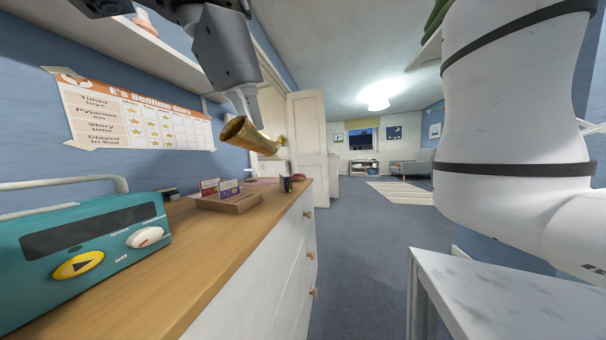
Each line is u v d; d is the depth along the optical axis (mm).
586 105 343
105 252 119
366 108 2748
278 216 240
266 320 198
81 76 253
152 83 353
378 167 3286
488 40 149
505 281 204
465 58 169
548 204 131
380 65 1401
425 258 255
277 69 1164
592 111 341
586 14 121
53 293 96
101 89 274
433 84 1865
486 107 161
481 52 156
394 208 1419
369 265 719
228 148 594
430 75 1635
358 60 1310
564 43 126
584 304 171
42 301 92
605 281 103
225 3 130
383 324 471
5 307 82
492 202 160
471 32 161
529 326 152
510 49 141
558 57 129
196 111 461
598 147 346
